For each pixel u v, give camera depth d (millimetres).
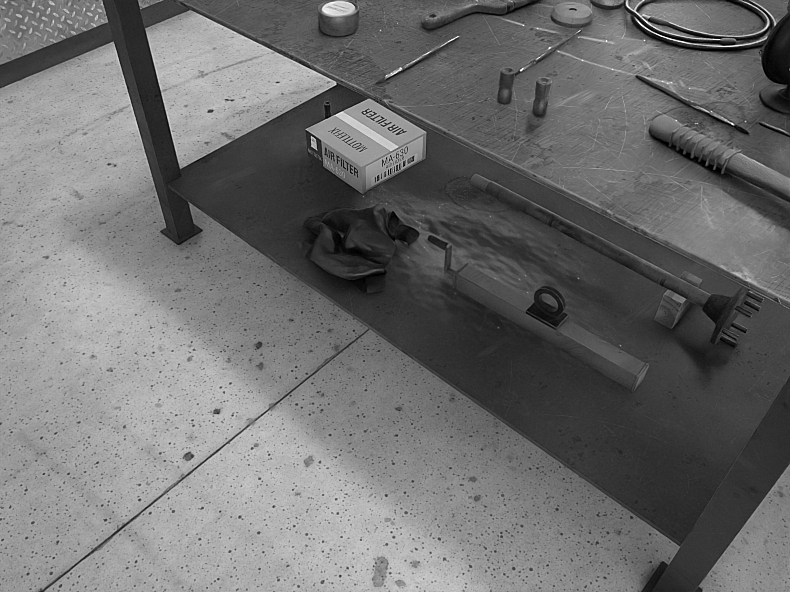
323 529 1536
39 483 1608
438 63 1175
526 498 1586
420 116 1068
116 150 2482
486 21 1278
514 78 1143
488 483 1611
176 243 2149
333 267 1730
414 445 1678
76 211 2258
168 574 1467
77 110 2657
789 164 989
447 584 1455
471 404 1758
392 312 1687
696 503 1353
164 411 1742
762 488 1078
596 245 1718
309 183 2022
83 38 2916
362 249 1794
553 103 1093
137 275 2062
